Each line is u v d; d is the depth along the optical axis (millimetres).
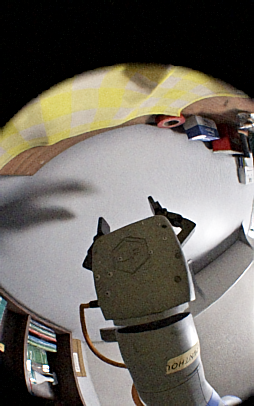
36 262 195
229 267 429
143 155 169
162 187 222
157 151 170
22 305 228
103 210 208
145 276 83
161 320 112
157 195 230
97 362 502
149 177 201
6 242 122
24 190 105
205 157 200
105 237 120
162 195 233
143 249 97
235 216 388
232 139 106
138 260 94
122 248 105
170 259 86
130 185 199
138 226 113
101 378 358
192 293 73
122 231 116
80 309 106
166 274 81
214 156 202
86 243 231
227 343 443
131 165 176
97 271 101
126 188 200
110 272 93
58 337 384
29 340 146
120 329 86
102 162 154
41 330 261
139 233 108
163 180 213
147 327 108
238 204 354
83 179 159
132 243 105
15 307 185
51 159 105
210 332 605
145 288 79
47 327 311
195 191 253
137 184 202
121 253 101
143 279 83
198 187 249
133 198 216
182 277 77
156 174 201
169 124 118
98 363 496
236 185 290
